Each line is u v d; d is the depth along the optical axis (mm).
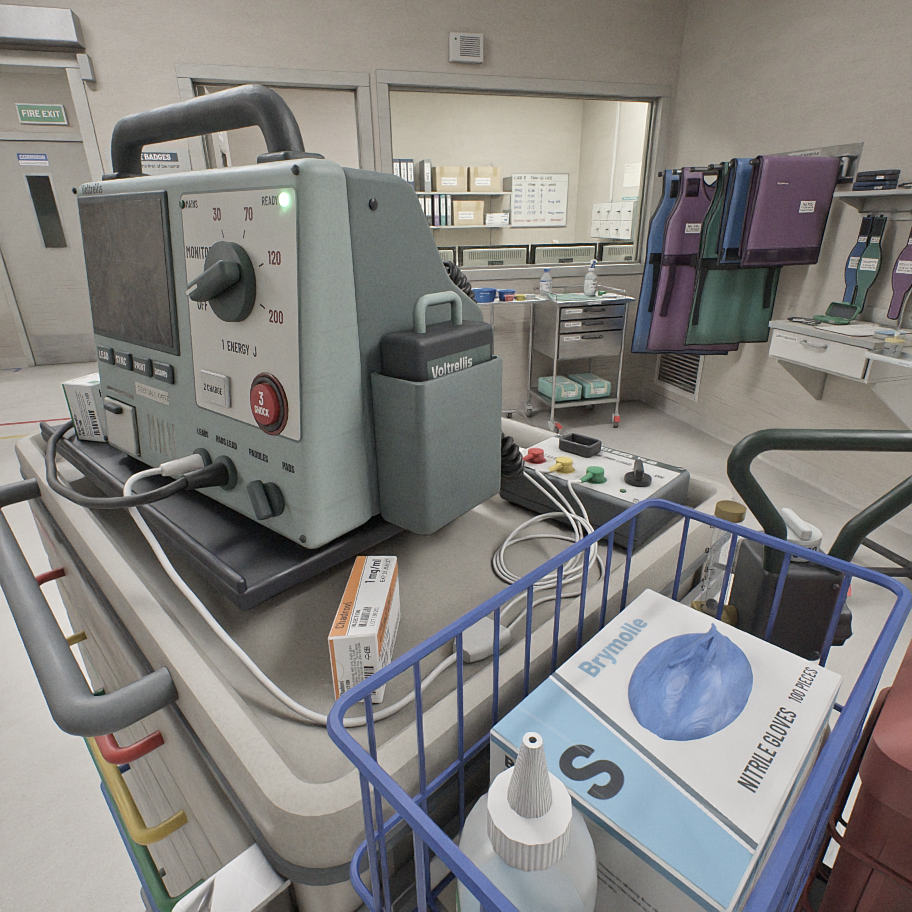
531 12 3381
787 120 3016
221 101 368
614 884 237
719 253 2831
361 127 3343
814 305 2995
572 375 4107
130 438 527
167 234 417
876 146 2590
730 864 212
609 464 573
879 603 2173
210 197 376
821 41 2782
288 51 3119
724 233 2792
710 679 284
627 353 4436
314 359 352
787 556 310
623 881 232
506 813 192
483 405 420
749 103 3239
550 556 510
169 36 2954
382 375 381
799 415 3168
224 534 437
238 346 391
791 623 380
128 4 2863
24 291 5681
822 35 2774
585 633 383
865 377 2362
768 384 3351
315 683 374
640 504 352
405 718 347
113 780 471
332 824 259
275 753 286
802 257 2801
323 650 403
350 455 393
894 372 2384
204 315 410
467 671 382
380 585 381
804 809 171
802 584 368
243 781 281
